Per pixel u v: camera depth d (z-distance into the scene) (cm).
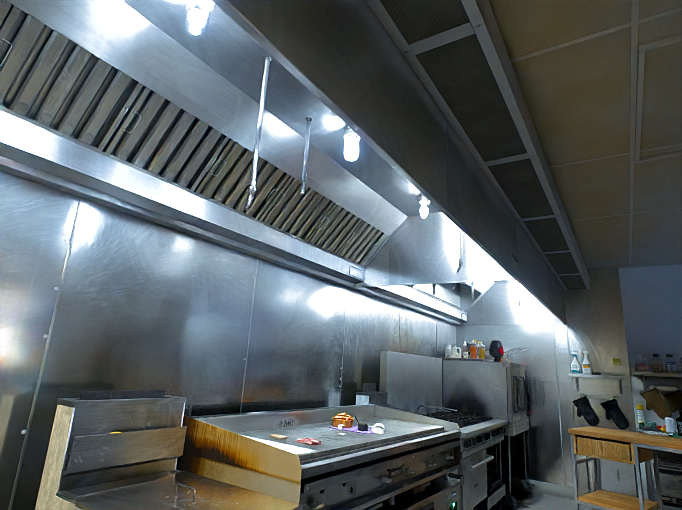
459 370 520.0
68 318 192.6
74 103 177.1
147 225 229.5
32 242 183.3
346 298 390.6
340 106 119.3
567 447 528.8
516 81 190.9
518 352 585.4
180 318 241.6
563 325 563.9
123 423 177.2
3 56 158.1
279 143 249.1
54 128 181.6
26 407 176.2
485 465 404.6
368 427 292.4
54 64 165.0
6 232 175.8
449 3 138.0
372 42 140.3
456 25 146.6
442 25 147.0
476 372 508.8
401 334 481.0
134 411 181.6
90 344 199.6
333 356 365.0
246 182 252.9
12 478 170.2
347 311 390.1
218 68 199.3
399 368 429.5
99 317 204.1
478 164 242.1
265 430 252.8
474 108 191.9
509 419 477.7
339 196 309.1
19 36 154.3
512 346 591.4
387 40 150.8
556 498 513.4
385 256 380.1
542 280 413.0
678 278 510.6
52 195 191.6
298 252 309.6
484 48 155.6
